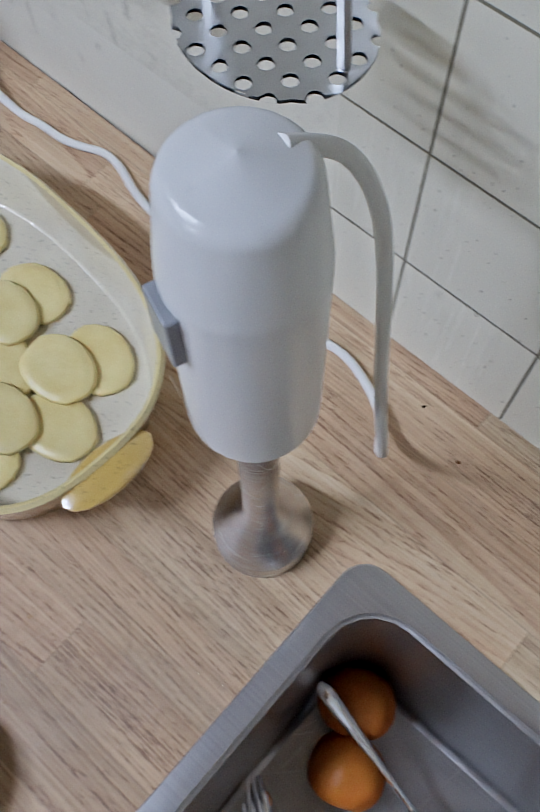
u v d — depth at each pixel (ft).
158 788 1.696
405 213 1.659
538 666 1.784
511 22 1.165
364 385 2.012
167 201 0.765
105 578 1.862
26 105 2.369
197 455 1.970
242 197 0.752
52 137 2.318
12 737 1.740
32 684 1.779
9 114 2.357
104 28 1.996
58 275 2.128
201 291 0.818
